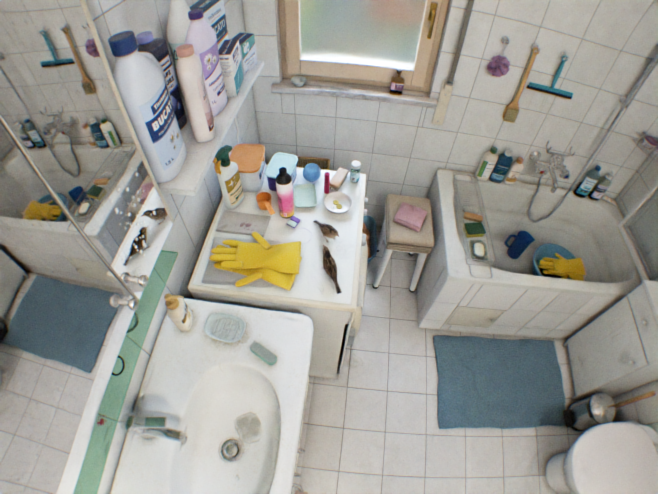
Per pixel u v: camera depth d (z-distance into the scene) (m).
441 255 1.620
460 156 1.780
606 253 1.775
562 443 1.530
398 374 1.765
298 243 1.155
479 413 1.636
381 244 2.145
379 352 1.834
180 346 0.956
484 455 1.520
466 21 1.189
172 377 0.902
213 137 0.790
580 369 1.626
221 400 0.994
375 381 1.741
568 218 1.917
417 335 1.894
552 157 1.632
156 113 0.592
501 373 1.758
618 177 1.687
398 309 1.984
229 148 1.095
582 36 1.144
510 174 1.764
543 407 1.642
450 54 1.344
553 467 1.396
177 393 0.878
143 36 0.606
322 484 1.447
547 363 1.784
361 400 1.683
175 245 1.046
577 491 1.049
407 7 1.247
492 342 1.858
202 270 1.106
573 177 1.758
